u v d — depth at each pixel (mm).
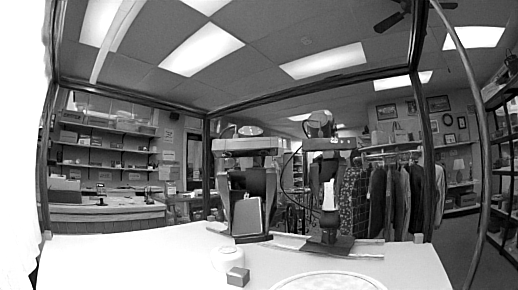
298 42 1997
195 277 471
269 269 546
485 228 112
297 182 7477
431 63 1937
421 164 1353
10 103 136
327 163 431
